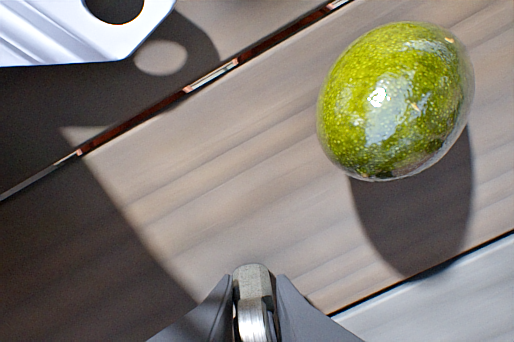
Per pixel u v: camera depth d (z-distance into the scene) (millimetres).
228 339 129
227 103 140
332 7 571
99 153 145
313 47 135
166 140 144
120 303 167
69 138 143
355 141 101
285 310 120
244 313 125
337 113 104
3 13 116
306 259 162
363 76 102
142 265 161
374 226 158
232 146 145
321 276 165
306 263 163
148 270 162
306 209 154
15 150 144
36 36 118
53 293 164
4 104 138
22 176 147
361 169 105
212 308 119
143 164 147
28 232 155
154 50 133
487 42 135
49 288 163
